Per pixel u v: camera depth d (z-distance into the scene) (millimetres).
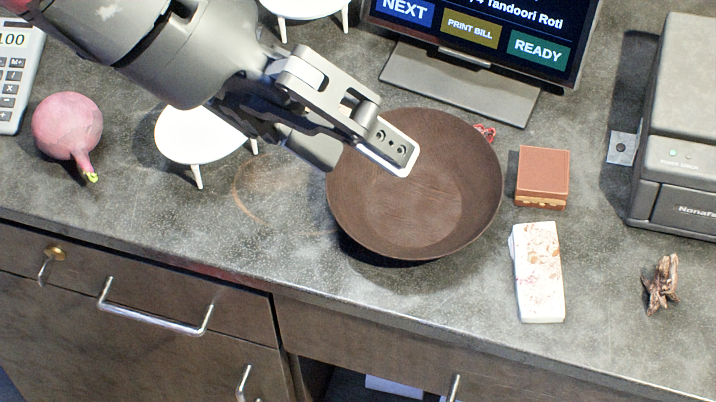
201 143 1263
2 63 1375
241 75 675
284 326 1357
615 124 1337
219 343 1464
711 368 1195
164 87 668
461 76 1367
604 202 1290
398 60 1380
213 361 1524
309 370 1572
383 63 1386
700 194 1186
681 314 1224
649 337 1213
